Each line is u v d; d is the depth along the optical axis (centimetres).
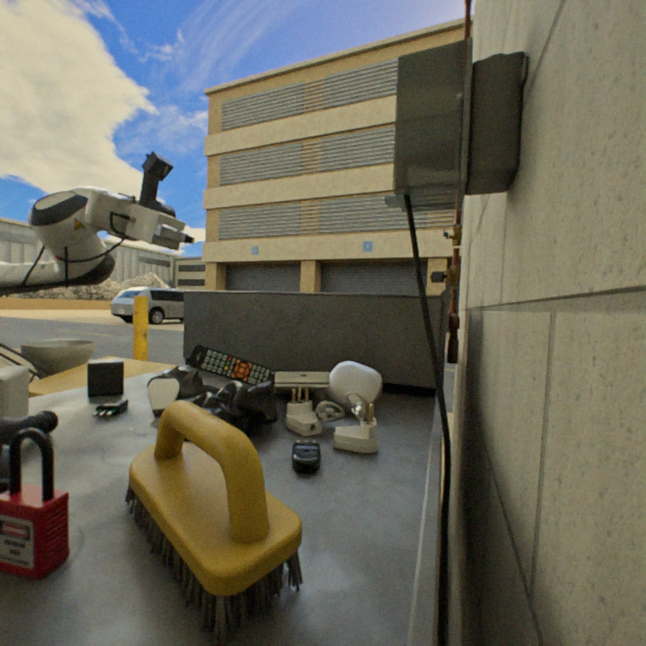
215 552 15.9
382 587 18.8
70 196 59.6
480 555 43.1
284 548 16.9
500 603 29.3
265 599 17.4
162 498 20.1
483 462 45.6
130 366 214.7
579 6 17.6
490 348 45.1
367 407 37.3
